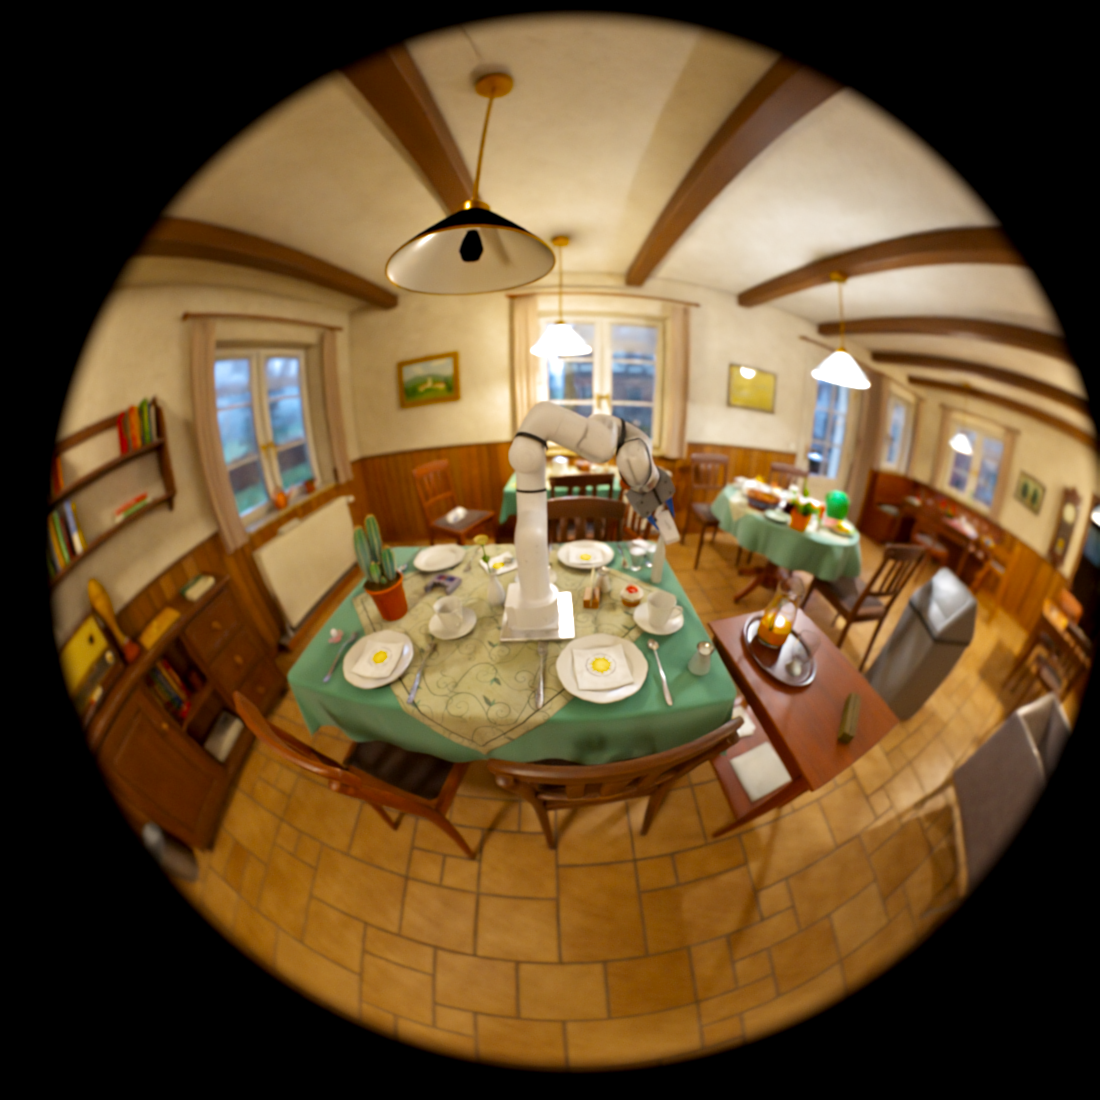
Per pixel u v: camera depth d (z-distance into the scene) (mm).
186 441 605
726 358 2295
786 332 2121
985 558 1415
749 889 449
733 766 787
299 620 1541
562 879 601
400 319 1978
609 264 1771
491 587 854
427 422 2462
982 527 1490
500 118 277
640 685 602
